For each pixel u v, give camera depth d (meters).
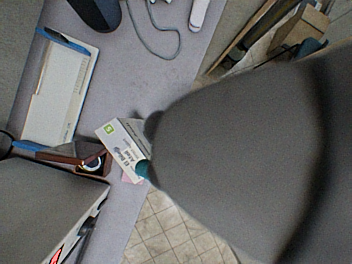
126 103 0.331
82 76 0.299
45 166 0.309
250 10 0.451
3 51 0.254
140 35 0.315
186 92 0.346
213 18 0.330
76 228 0.216
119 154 0.145
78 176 0.322
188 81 0.343
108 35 0.306
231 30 0.557
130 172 0.149
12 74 0.281
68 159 0.208
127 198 0.365
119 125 0.141
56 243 0.174
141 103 0.336
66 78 0.296
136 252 1.343
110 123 0.140
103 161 0.320
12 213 0.188
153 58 0.325
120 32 0.308
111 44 0.309
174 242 1.383
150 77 0.330
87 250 0.371
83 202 0.254
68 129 0.311
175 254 1.405
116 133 0.142
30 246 0.161
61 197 0.245
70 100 0.303
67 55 0.291
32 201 0.216
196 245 1.422
